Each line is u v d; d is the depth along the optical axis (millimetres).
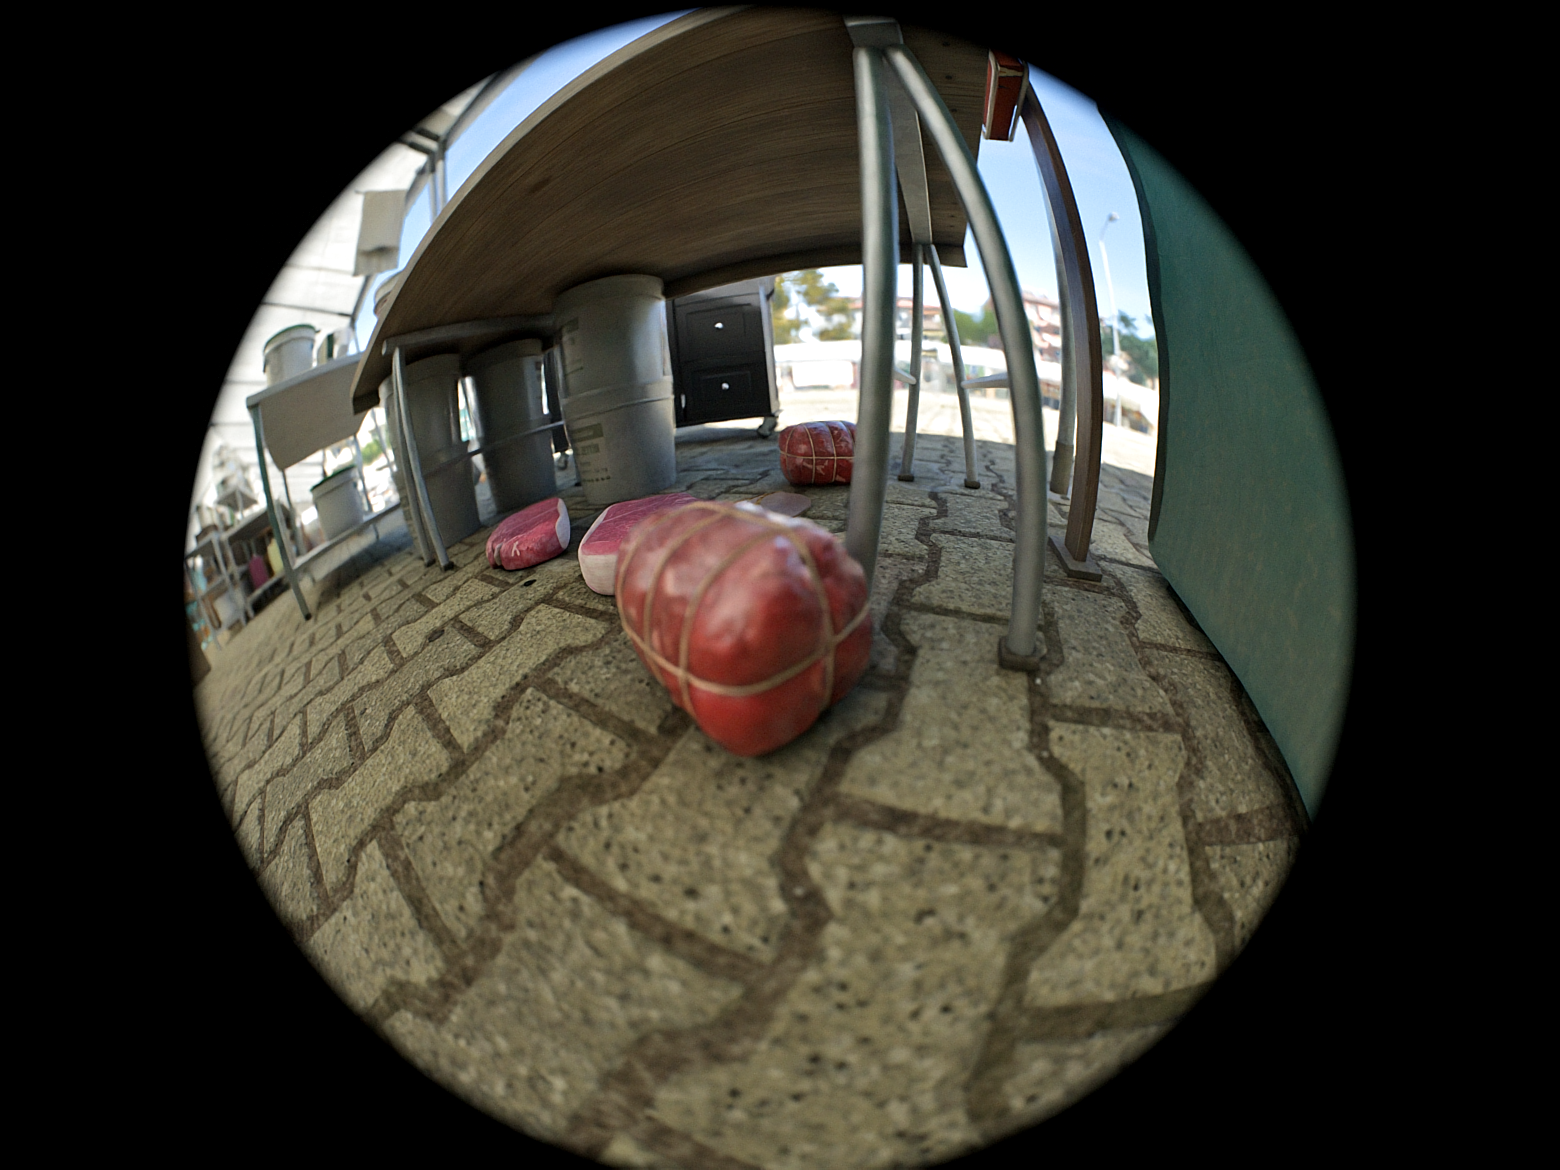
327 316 766
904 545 507
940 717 251
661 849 183
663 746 256
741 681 193
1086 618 320
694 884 163
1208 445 188
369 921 73
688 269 732
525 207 242
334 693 279
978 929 118
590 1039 72
